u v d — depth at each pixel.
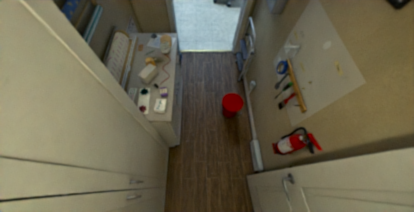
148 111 1.227
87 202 0.513
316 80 0.980
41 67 0.374
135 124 0.919
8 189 0.305
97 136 0.574
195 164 1.921
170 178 1.851
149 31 2.331
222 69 2.576
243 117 2.200
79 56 0.480
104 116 0.616
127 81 1.337
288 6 1.277
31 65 0.352
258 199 1.552
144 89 1.283
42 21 0.373
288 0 1.277
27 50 0.345
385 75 0.629
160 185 1.489
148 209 1.156
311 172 0.800
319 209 0.774
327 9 0.900
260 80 1.841
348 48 0.776
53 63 0.404
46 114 0.384
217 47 2.795
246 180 1.846
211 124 2.151
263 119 1.764
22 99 0.334
